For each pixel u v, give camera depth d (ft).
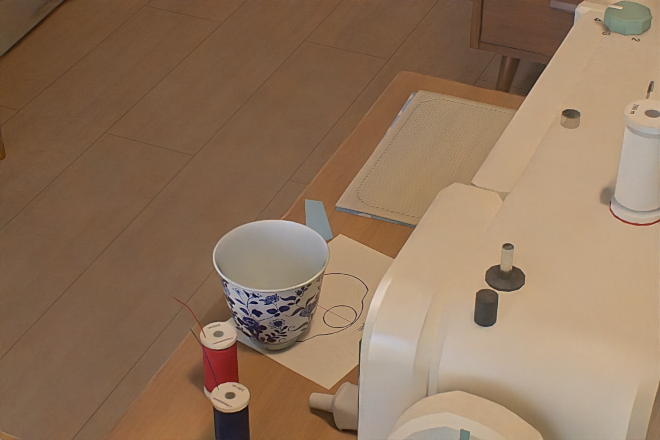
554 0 7.887
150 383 3.182
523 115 2.351
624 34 2.564
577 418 1.877
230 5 9.883
